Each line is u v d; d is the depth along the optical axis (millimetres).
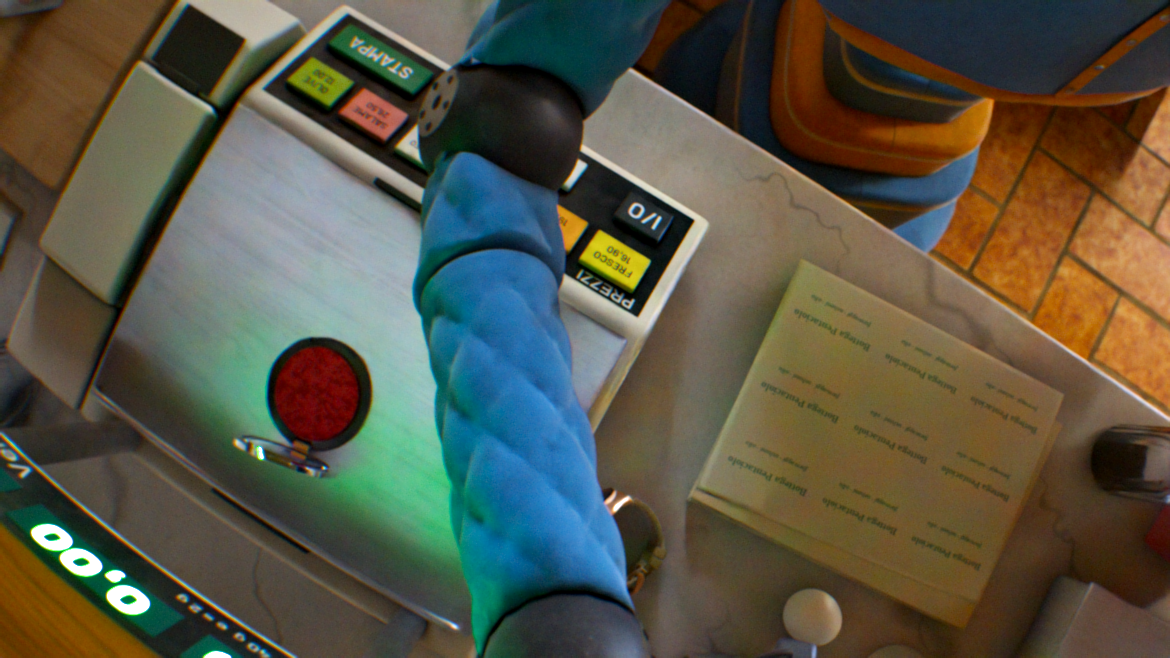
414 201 536
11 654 125
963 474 741
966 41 724
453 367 383
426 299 410
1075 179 1818
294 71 532
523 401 371
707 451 695
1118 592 804
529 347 394
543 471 360
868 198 1209
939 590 734
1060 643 718
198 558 570
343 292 516
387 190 530
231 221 491
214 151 486
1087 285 1821
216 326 488
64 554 256
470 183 418
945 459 736
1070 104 834
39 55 497
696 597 690
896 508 723
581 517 358
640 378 680
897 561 723
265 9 521
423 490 531
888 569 721
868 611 732
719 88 1402
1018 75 761
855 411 714
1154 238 1874
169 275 477
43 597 155
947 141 1105
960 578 739
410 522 528
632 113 680
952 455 738
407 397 529
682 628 686
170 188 481
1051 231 1798
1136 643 739
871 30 746
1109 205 1841
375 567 520
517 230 419
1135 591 809
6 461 272
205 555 572
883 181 1209
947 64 765
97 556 278
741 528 702
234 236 492
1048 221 1797
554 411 382
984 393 747
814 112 1055
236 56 493
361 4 612
